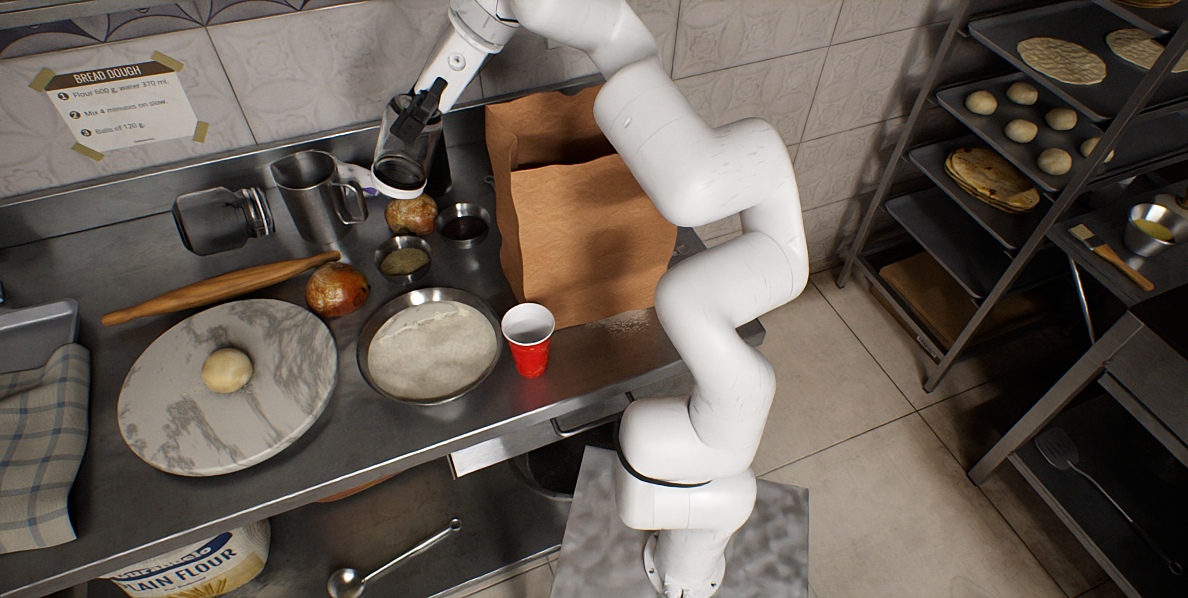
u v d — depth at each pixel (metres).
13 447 0.944
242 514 0.942
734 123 0.660
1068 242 1.497
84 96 1.139
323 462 0.989
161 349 1.063
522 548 1.597
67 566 0.886
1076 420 1.841
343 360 1.103
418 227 1.263
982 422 2.083
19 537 0.887
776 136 0.650
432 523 1.629
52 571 0.882
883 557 1.810
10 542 0.887
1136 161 1.658
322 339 1.084
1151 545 1.609
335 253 1.210
